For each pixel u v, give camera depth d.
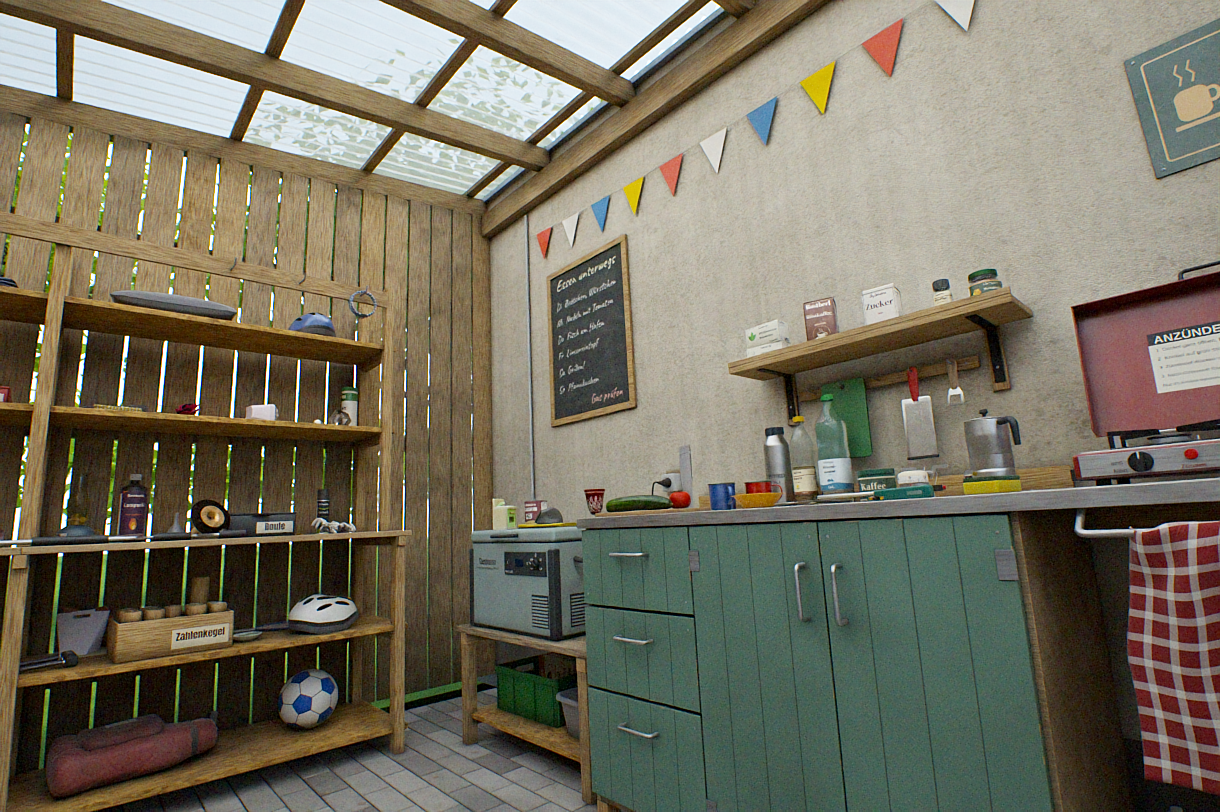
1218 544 0.774
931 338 1.656
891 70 1.844
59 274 1.953
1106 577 1.359
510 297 3.413
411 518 3.017
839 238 1.939
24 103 2.261
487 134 2.962
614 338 2.703
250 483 2.560
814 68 2.062
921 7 1.798
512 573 2.247
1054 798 0.930
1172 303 1.209
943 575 1.070
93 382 2.254
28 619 1.970
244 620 2.456
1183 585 0.789
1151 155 1.358
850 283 1.897
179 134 2.618
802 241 2.040
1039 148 1.535
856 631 1.177
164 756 1.895
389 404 2.657
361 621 2.492
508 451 3.284
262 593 2.519
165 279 2.472
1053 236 1.497
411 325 3.199
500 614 2.290
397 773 2.091
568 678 2.197
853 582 1.191
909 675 1.096
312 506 2.714
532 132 3.150
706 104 2.425
